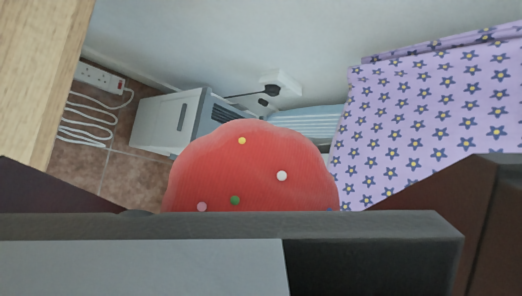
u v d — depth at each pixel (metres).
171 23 0.807
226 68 1.033
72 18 0.322
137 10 0.774
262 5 0.663
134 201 1.307
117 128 1.243
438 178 0.054
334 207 0.111
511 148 0.405
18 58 0.289
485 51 0.433
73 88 1.117
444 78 0.497
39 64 0.301
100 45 1.033
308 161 0.107
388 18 0.631
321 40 0.758
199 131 0.945
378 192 0.506
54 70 0.311
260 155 0.102
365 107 0.584
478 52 0.439
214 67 1.043
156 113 1.145
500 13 0.561
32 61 0.297
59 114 0.316
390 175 0.501
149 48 0.986
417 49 0.507
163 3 0.723
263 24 0.735
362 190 0.524
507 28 0.414
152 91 1.356
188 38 0.872
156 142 1.092
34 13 0.297
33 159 0.300
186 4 0.710
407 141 0.496
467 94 0.474
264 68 0.979
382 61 0.527
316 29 0.716
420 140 0.483
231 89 1.232
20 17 0.289
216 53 0.935
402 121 0.518
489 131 0.426
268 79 0.968
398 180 0.491
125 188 1.275
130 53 1.054
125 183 1.275
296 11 0.663
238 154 0.101
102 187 1.205
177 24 0.806
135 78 1.267
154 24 0.828
